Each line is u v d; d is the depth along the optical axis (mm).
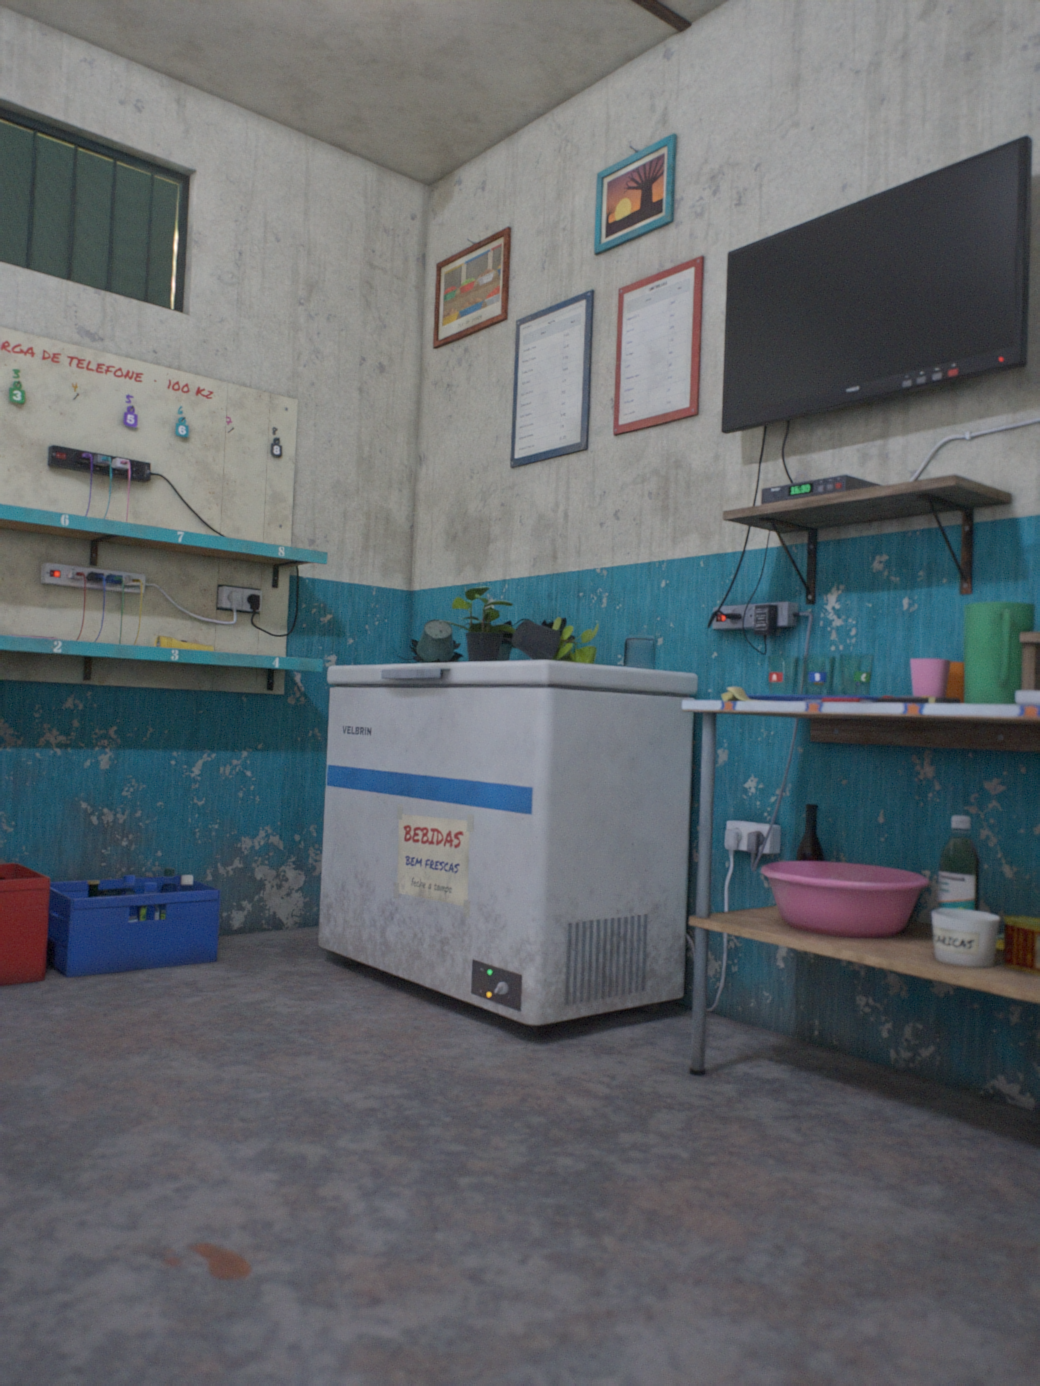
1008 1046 2115
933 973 1807
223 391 3359
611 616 3034
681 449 2864
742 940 2624
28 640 2765
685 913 2649
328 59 3143
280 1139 1780
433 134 3524
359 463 3687
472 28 2976
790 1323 1288
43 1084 1991
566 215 3277
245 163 3421
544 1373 1169
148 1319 1241
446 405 3713
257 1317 1254
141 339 3210
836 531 2480
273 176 3483
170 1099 1942
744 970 2615
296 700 3535
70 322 3080
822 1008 2442
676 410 2869
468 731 2566
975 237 2137
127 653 2926
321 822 3593
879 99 2454
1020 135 2194
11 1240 1410
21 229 3072
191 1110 1893
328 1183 1621
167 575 3246
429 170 3756
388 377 3761
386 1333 1233
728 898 2664
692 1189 1652
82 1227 1453
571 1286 1352
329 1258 1397
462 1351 1203
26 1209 1498
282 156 3503
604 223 3134
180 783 3286
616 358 3057
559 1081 2126
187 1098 1950
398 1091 2032
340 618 3639
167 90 3260
